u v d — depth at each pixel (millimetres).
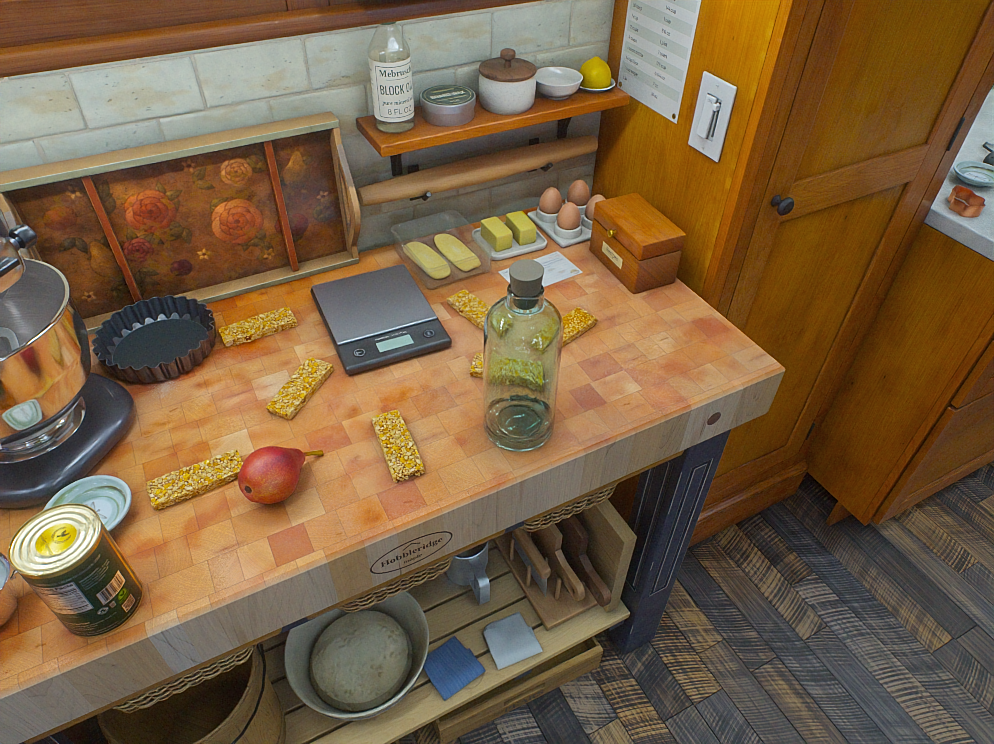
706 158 1106
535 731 1518
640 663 1632
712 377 1016
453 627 1478
